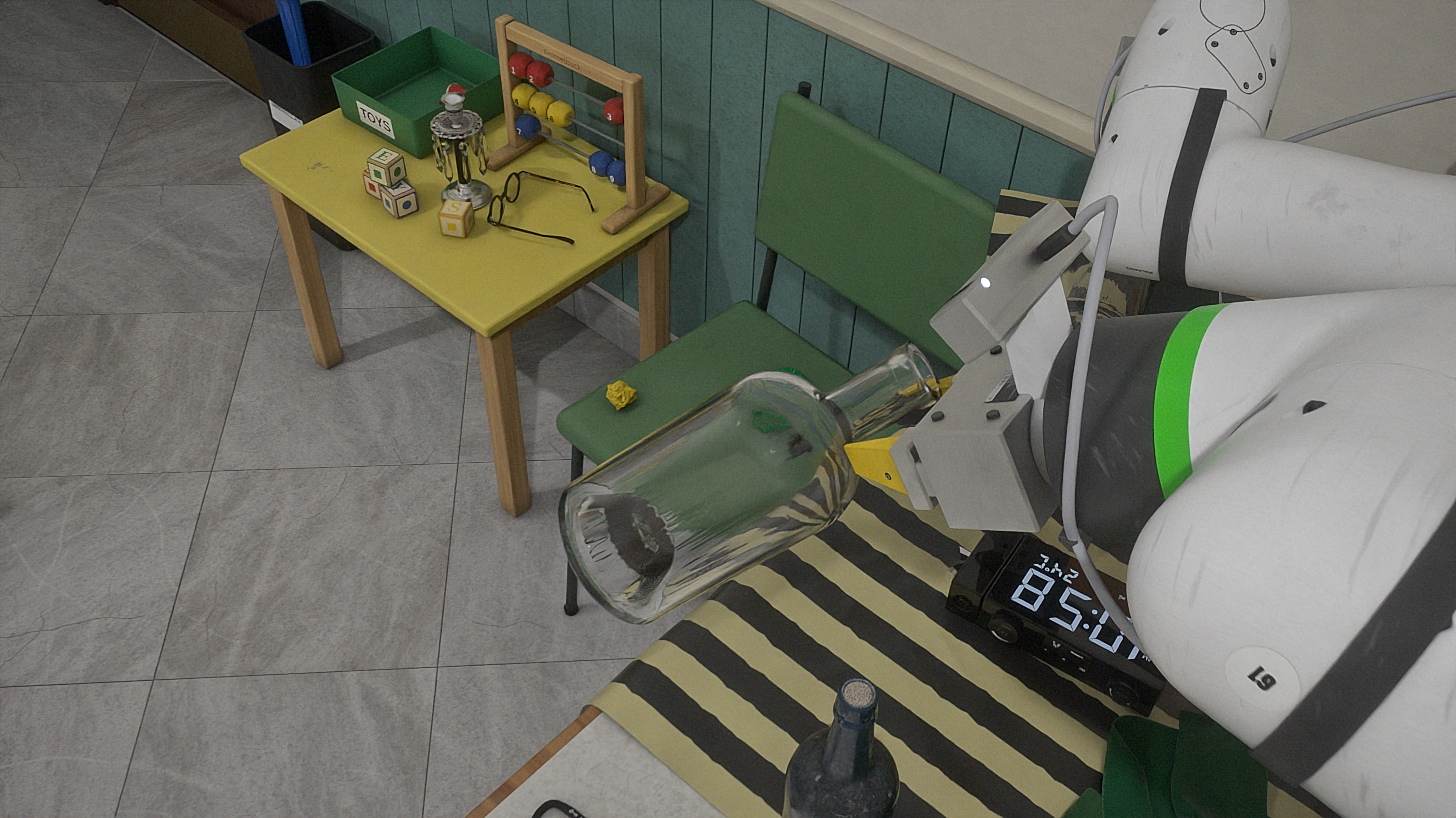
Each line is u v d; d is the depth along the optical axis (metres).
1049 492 0.590
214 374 2.616
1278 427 0.395
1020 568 1.115
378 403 2.572
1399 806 0.352
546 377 2.637
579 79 2.321
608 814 0.992
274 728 2.064
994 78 1.703
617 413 1.896
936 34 1.741
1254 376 0.486
